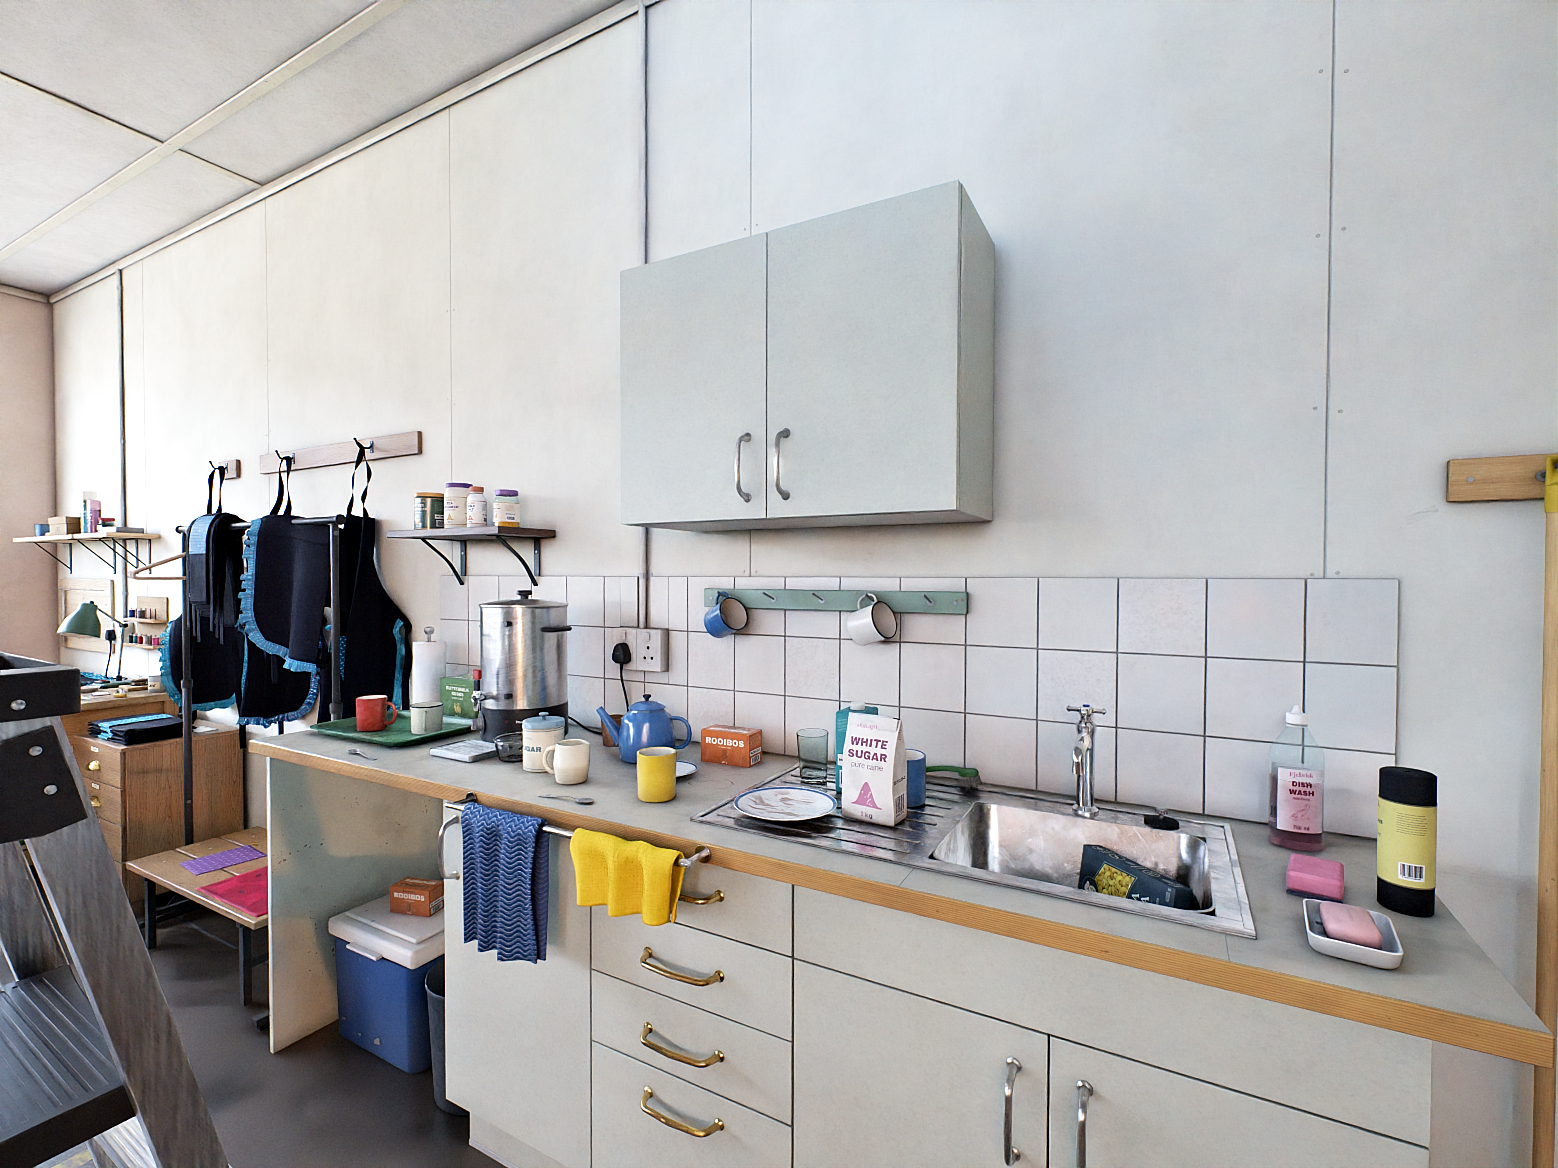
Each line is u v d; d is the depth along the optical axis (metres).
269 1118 1.783
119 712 3.231
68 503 4.153
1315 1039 0.842
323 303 2.827
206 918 2.817
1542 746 1.094
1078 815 1.362
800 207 1.783
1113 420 1.443
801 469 1.455
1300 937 0.910
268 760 2.009
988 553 1.570
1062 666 1.490
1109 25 1.435
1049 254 1.498
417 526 2.294
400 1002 1.943
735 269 1.525
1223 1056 0.888
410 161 2.543
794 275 1.455
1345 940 0.866
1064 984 0.979
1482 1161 1.188
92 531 3.691
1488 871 1.179
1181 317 1.382
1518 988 1.164
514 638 1.869
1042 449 1.511
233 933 2.700
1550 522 1.084
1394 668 1.227
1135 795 1.427
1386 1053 0.810
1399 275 1.222
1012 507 1.543
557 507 2.214
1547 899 1.088
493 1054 1.561
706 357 1.565
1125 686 1.433
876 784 1.301
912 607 1.629
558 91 2.183
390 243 2.608
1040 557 1.517
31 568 4.158
